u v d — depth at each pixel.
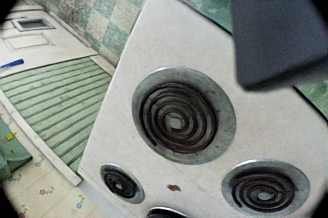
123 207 0.627
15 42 1.054
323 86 0.209
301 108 0.239
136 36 0.309
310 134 0.247
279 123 0.264
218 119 0.307
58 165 0.681
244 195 0.354
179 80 0.308
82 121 0.923
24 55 1.019
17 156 0.609
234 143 0.314
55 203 0.590
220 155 0.334
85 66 1.280
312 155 0.257
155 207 0.525
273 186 0.314
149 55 0.314
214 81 0.282
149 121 0.370
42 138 0.732
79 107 0.979
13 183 0.542
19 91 0.820
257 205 0.336
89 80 1.193
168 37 0.284
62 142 0.778
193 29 0.262
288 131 0.262
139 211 0.585
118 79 0.369
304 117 0.242
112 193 0.613
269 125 0.272
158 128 0.367
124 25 1.282
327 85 0.206
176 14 0.263
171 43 0.287
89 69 1.280
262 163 0.301
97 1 1.289
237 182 0.334
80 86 1.104
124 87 0.371
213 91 0.286
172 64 0.302
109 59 1.481
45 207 0.559
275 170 0.299
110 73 1.377
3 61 0.884
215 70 0.274
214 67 0.273
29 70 0.960
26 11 1.386
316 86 0.214
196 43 0.269
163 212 0.518
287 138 0.267
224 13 0.230
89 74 1.239
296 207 0.305
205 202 0.417
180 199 0.454
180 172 0.408
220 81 0.278
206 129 0.327
